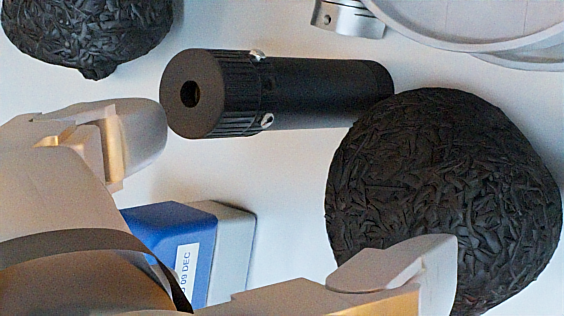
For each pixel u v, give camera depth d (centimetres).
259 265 46.5
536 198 30.3
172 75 33.9
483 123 32.4
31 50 45.8
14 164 21.2
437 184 30.8
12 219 18.8
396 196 32.0
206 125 33.1
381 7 32.5
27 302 17.3
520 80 36.1
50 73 55.9
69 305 17.1
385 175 32.5
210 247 43.8
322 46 42.2
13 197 19.5
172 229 41.9
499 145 31.1
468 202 30.2
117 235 17.9
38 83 56.8
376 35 38.5
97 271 17.8
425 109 33.3
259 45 44.7
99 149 26.4
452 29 31.6
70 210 19.1
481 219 30.1
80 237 17.6
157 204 45.1
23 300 17.4
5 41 58.6
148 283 17.9
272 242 45.7
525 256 30.4
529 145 33.1
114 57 44.6
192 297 44.0
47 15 44.2
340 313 19.4
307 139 43.5
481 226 30.1
